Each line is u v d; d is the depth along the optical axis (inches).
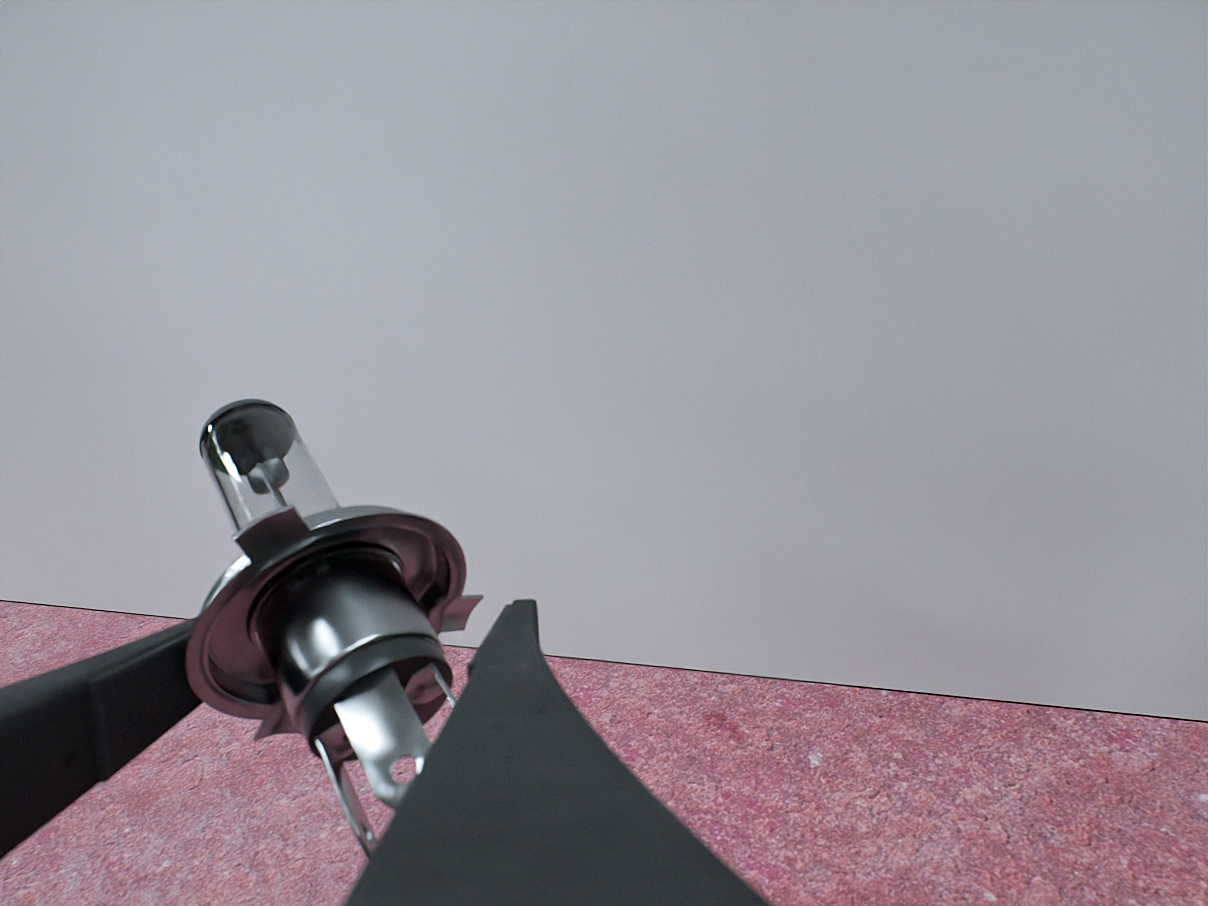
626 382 10.64
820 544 10.89
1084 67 7.90
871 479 10.30
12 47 10.98
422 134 9.96
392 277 10.91
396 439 12.04
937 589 10.70
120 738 3.71
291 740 11.77
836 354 9.74
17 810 3.12
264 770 11.25
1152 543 9.69
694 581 11.69
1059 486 9.70
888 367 9.64
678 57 8.83
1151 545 9.70
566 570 12.23
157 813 10.70
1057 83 8.01
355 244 10.85
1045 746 10.36
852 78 8.47
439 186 10.19
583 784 2.19
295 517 3.99
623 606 12.23
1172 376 8.86
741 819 9.74
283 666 4.18
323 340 11.64
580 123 9.40
